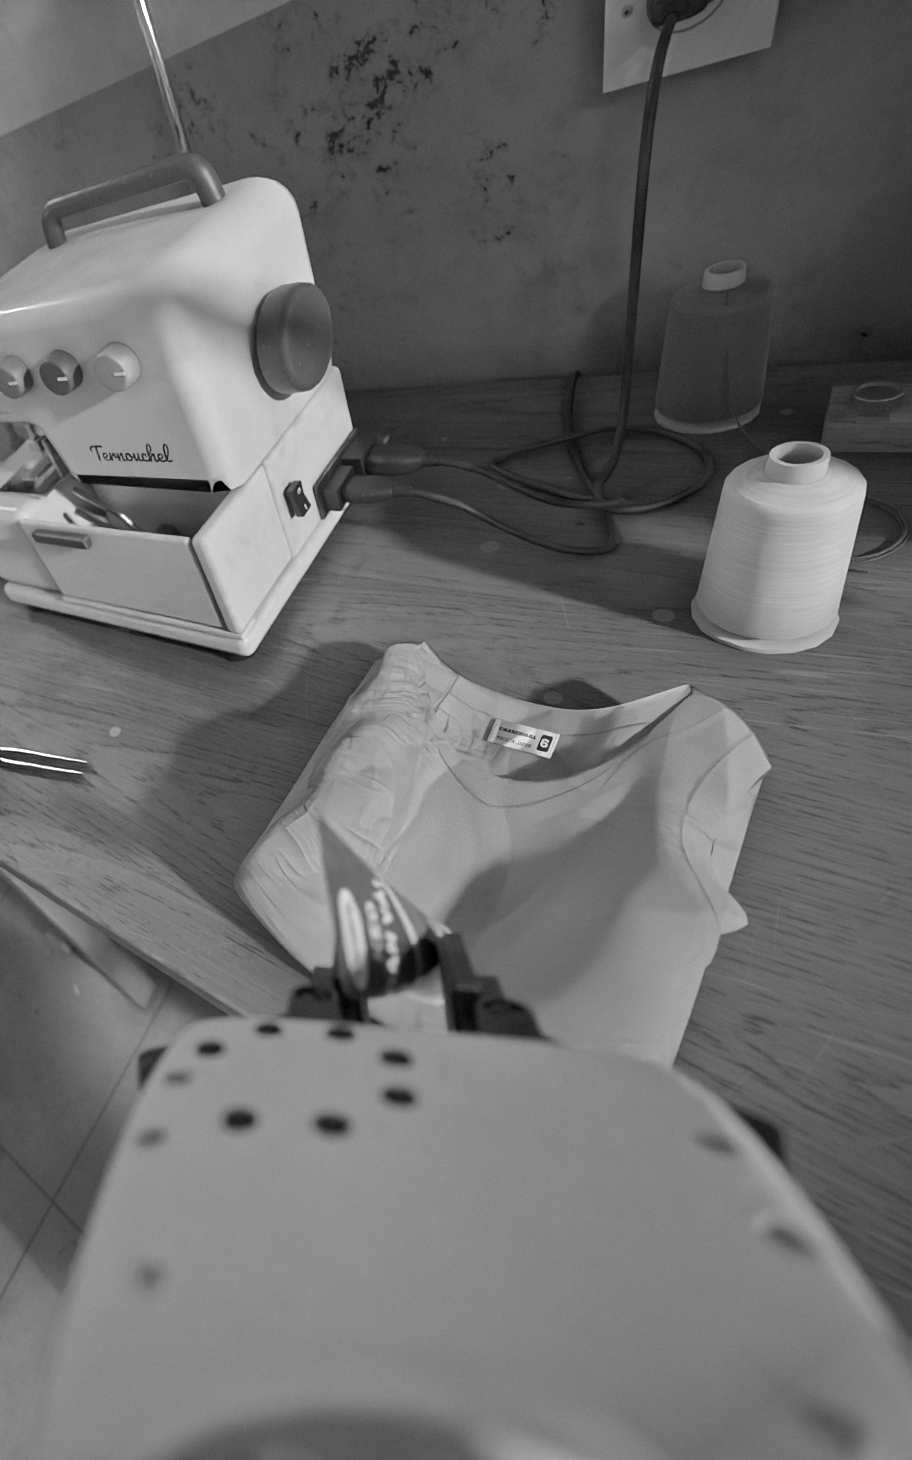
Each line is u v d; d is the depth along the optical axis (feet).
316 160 2.131
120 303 1.299
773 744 1.128
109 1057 3.529
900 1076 0.821
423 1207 0.292
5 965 4.123
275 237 1.454
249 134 2.188
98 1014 3.705
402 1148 0.330
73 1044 3.644
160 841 1.442
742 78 1.523
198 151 2.318
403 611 1.635
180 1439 0.192
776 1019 0.897
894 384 1.428
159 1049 0.556
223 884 1.321
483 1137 0.336
